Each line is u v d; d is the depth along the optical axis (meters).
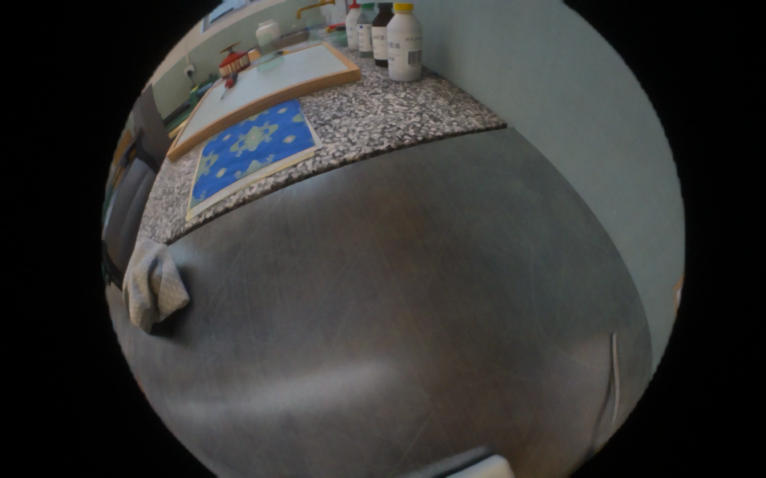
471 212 0.208
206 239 0.204
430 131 0.274
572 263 0.177
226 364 0.141
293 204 0.220
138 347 0.127
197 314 0.162
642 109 0.080
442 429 0.121
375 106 0.312
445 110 0.303
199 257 0.193
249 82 0.420
